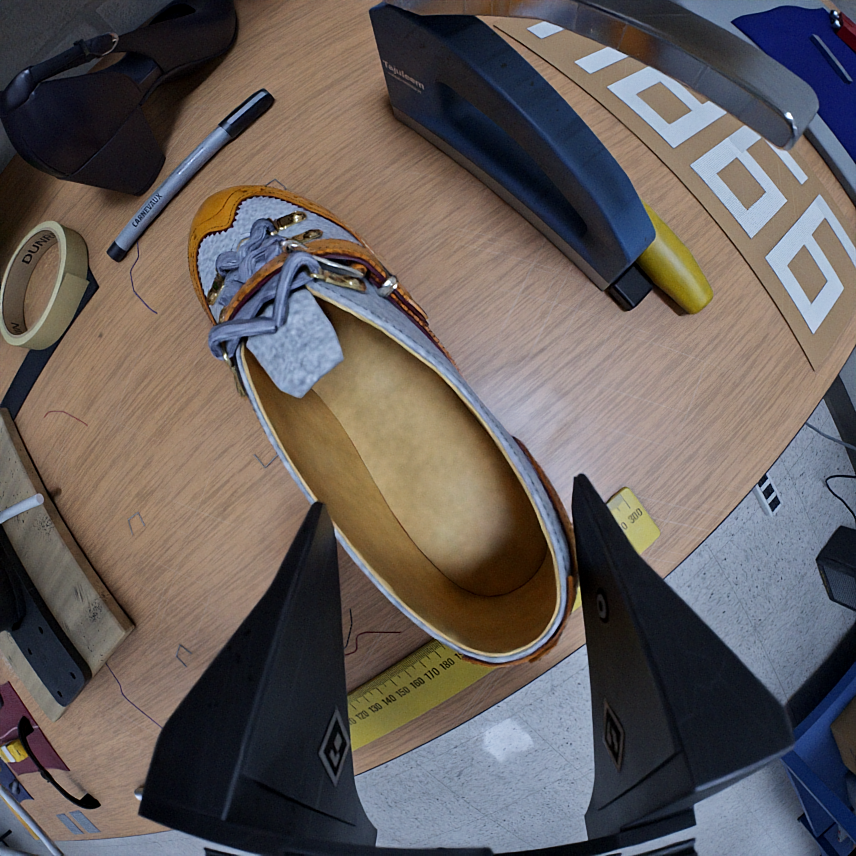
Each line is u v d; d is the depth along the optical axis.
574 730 0.920
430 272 0.216
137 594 0.229
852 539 0.769
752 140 0.198
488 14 0.095
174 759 0.054
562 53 0.209
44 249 0.236
